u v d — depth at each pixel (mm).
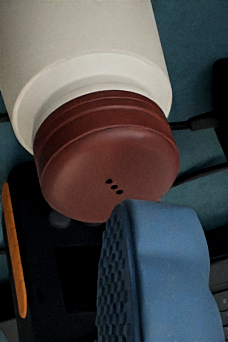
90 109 195
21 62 211
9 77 216
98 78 204
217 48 324
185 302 154
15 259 319
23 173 343
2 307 412
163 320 150
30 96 209
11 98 214
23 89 208
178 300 154
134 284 158
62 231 325
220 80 320
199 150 372
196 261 169
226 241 415
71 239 324
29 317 298
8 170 354
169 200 397
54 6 214
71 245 321
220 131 344
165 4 300
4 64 220
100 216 212
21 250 316
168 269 160
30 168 346
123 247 168
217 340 155
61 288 306
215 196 403
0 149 342
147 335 147
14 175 341
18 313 322
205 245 175
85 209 208
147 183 205
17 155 347
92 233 328
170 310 152
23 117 214
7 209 335
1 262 407
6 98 220
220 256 411
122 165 197
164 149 198
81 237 325
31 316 296
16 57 214
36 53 208
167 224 168
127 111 195
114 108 196
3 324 409
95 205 207
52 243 320
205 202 405
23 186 338
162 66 216
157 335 148
